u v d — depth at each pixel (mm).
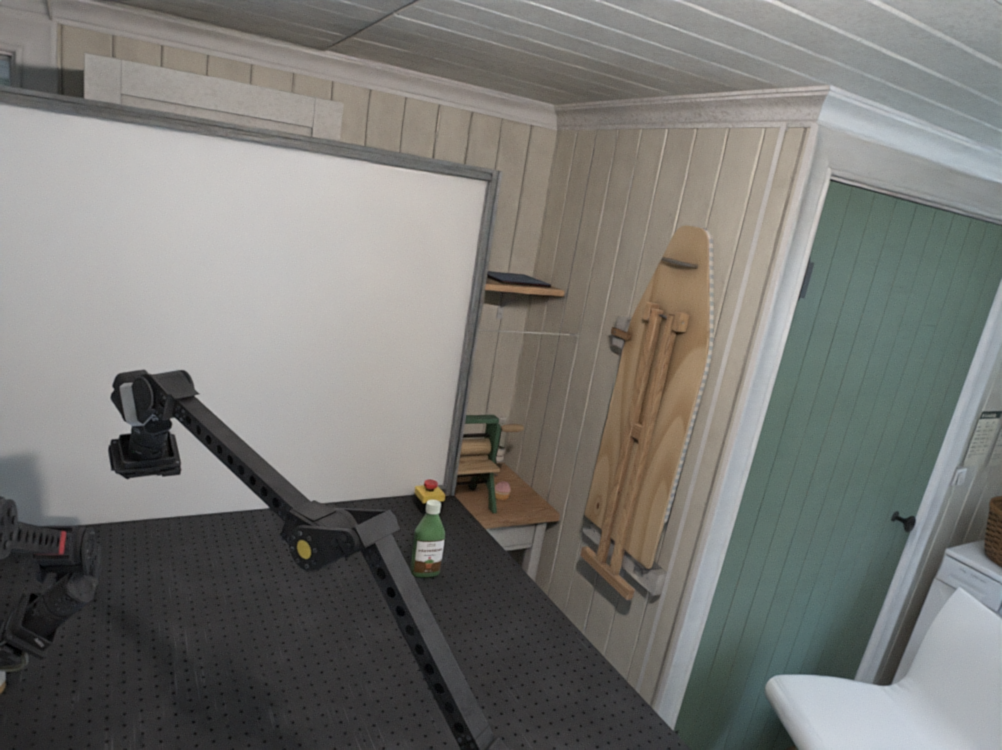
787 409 1734
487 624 1429
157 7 1639
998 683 1673
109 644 1190
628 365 1950
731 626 1944
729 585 1871
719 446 1707
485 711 1184
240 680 1161
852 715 1848
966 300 1970
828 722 1805
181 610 1312
